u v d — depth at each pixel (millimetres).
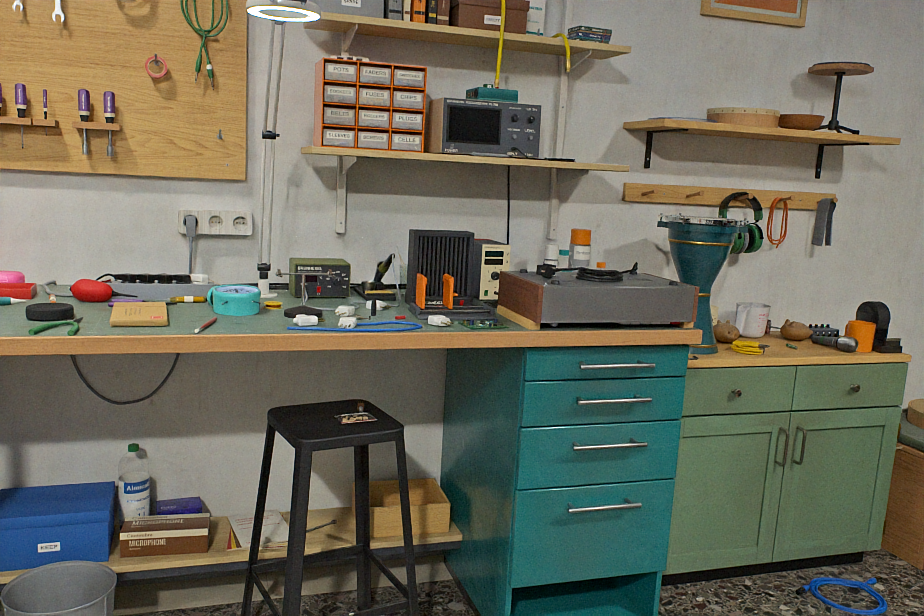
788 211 2858
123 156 2146
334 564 2560
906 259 3061
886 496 2687
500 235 2544
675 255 2441
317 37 2270
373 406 2070
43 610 1941
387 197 2412
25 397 2207
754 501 2530
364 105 2133
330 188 2356
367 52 2319
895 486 2849
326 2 2071
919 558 2755
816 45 2771
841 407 2558
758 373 2436
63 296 1987
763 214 2829
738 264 2834
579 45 2284
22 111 2021
